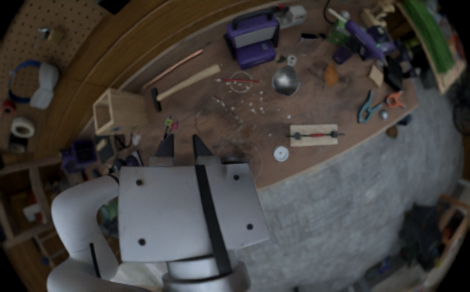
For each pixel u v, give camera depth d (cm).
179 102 54.6
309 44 36.4
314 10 40.5
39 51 9.5
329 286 137.1
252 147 51.3
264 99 49.0
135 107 50.3
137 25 27.7
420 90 86.1
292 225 140.8
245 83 49.6
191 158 55.7
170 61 50.4
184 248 9.3
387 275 89.3
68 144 59.3
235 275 8.1
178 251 9.0
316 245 137.2
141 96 55.0
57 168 72.5
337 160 126.6
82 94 37.6
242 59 43.0
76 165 55.7
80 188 14.9
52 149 48.6
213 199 12.8
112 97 39.0
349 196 126.1
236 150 52.4
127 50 34.7
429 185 89.0
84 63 26.8
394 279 69.9
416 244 59.5
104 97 39.3
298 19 39.4
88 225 13.3
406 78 32.3
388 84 37.0
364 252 123.4
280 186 139.6
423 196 93.5
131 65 43.0
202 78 51.0
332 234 132.5
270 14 23.9
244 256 155.0
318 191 132.8
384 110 36.9
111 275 12.6
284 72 44.8
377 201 117.9
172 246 9.1
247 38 32.2
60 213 9.9
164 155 14.9
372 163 117.7
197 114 53.7
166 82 54.9
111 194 19.8
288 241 143.1
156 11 26.5
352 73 41.3
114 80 45.0
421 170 95.6
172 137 17.0
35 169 38.4
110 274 12.5
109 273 12.4
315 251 138.0
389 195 113.2
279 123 48.9
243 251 154.4
